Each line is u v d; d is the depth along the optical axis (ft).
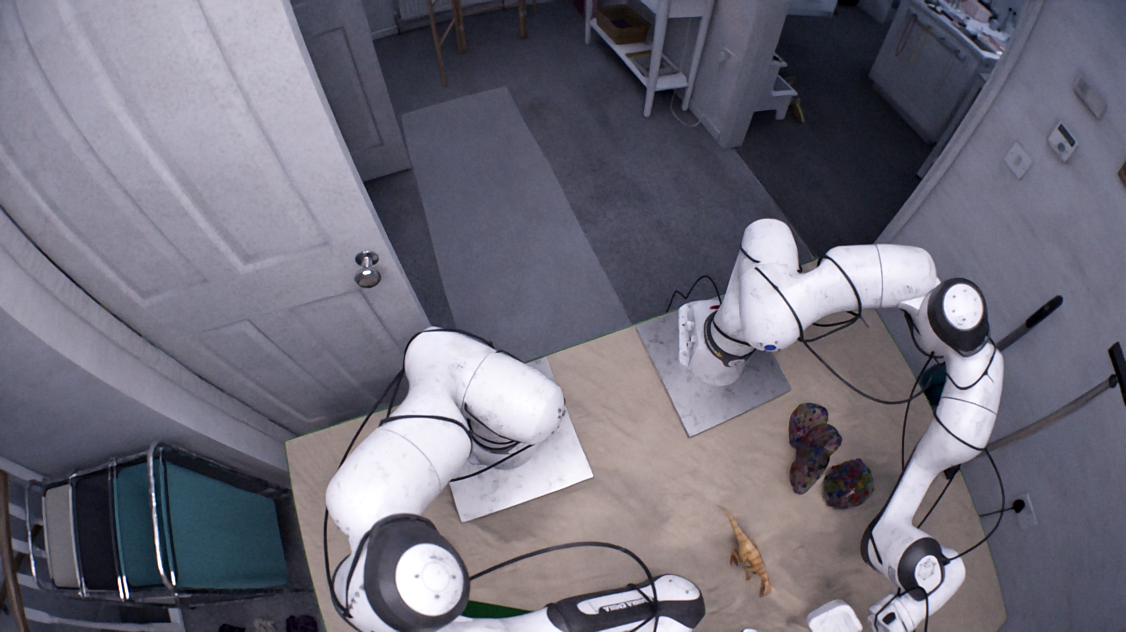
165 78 1.382
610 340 3.625
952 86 7.015
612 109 8.495
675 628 1.747
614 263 6.764
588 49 9.624
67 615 3.537
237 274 2.585
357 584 1.236
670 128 8.236
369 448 1.581
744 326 2.391
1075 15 1.298
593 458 3.194
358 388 4.485
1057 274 2.655
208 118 1.653
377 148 7.122
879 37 11.248
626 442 3.245
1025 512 3.212
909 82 8.176
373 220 2.579
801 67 9.654
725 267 6.729
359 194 2.375
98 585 2.328
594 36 9.940
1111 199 1.753
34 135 1.140
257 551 3.685
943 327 1.744
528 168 7.681
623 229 7.062
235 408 3.904
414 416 1.739
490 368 2.111
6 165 1.108
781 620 2.580
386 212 7.303
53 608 3.257
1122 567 1.281
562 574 2.816
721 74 7.203
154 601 3.823
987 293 3.654
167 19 1.168
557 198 7.348
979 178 3.366
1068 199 2.310
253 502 3.989
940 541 2.700
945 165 3.720
